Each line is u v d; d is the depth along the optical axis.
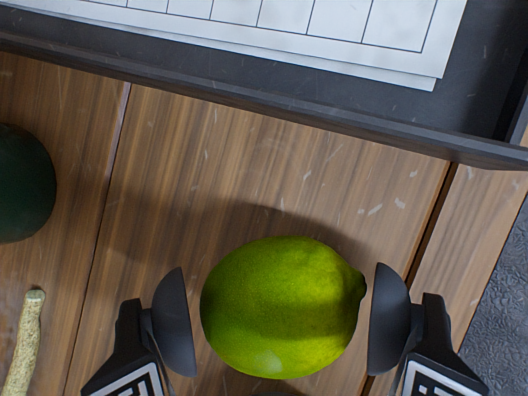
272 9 0.155
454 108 0.140
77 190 0.205
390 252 0.156
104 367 0.092
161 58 0.176
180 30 0.169
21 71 0.210
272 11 0.155
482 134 0.138
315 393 0.173
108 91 0.193
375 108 0.149
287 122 0.165
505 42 0.133
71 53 0.131
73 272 0.211
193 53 0.171
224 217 0.179
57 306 0.217
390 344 0.108
